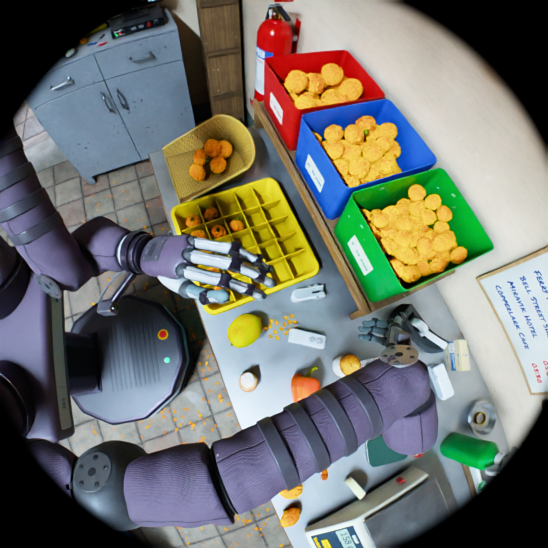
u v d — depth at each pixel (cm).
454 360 68.5
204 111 191.5
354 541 49.0
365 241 56.5
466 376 71.1
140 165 179.5
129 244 35.6
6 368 42.5
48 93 103.5
